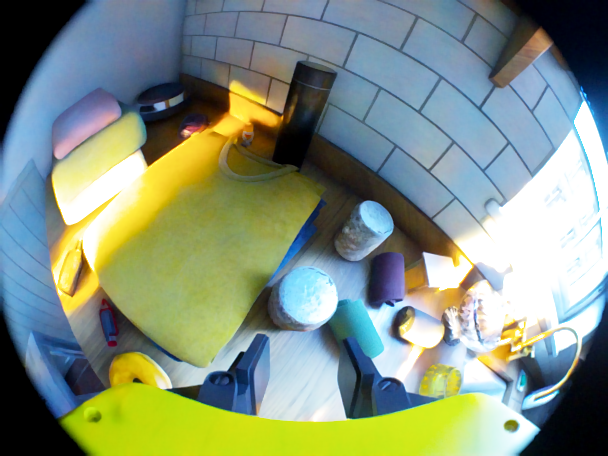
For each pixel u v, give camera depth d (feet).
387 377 0.184
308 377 0.712
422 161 0.973
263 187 0.966
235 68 1.213
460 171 0.845
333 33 0.725
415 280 1.150
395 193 1.192
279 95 1.220
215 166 0.961
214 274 0.665
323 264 1.039
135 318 0.479
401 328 0.901
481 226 0.923
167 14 0.735
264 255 0.757
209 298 0.606
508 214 0.783
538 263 0.769
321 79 0.730
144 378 0.418
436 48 0.502
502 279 0.950
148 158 1.077
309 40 0.820
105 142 0.623
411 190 1.134
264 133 1.507
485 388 1.083
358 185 1.331
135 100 1.291
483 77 0.439
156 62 1.160
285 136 1.031
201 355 0.486
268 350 0.300
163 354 0.582
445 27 0.380
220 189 0.890
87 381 1.189
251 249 0.757
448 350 0.919
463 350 0.936
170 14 0.762
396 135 0.976
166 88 1.297
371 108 0.956
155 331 0.479
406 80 0.727
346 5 0.550
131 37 0.649
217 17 0.866
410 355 0.863
